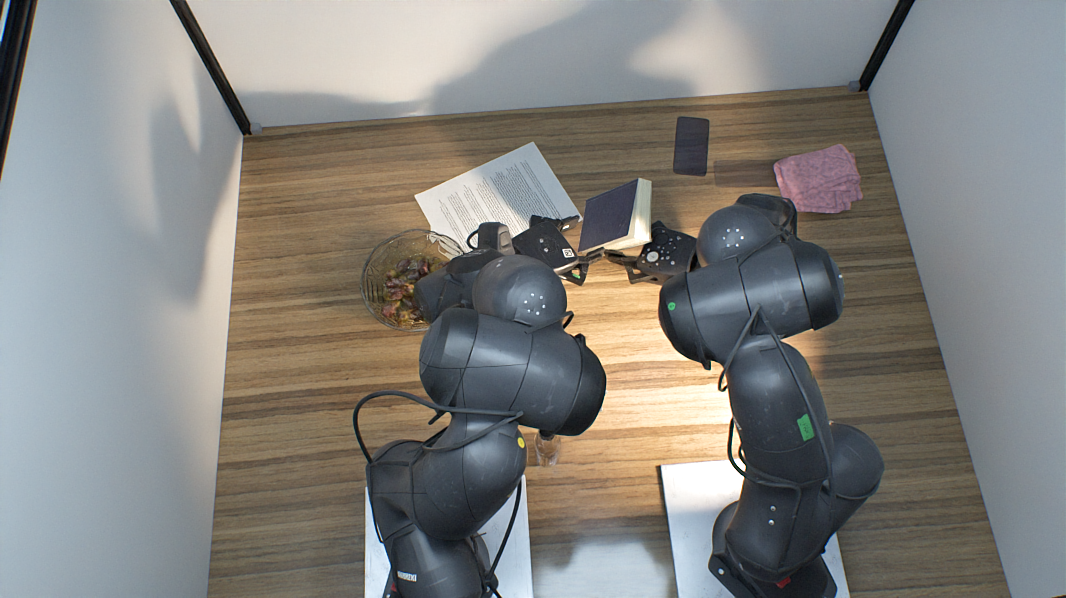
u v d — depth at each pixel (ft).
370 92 6.002
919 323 5.537
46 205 3.560
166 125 4.862
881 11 5.629
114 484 3.962
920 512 5.057
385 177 6.071
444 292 4.413
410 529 3.803
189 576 4.730
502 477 3.187
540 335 3.293
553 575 4.957
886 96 5.974
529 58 5.798
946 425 5.263
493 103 6.205
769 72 6.108
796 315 3.357
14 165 3.354
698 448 5.238
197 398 5.022
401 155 6.143
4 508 3.136
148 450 4.336
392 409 5.381
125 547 4.025
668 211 5.910
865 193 5.933
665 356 5.483
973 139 4.898
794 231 4.514
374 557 4.991
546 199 5.968
